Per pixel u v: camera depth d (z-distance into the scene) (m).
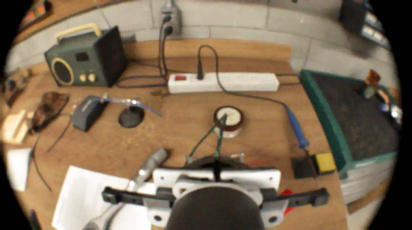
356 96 0.545
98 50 0.445
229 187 0.093
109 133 0.422
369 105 0.508
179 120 0.448
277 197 0.113
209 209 0.072
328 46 0.580
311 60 0.644
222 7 0.534
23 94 0.588
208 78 0.510
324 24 0.514
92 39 0.455
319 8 0.472
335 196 0.283
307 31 0.554
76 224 0.253
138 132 0.424
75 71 0.513
